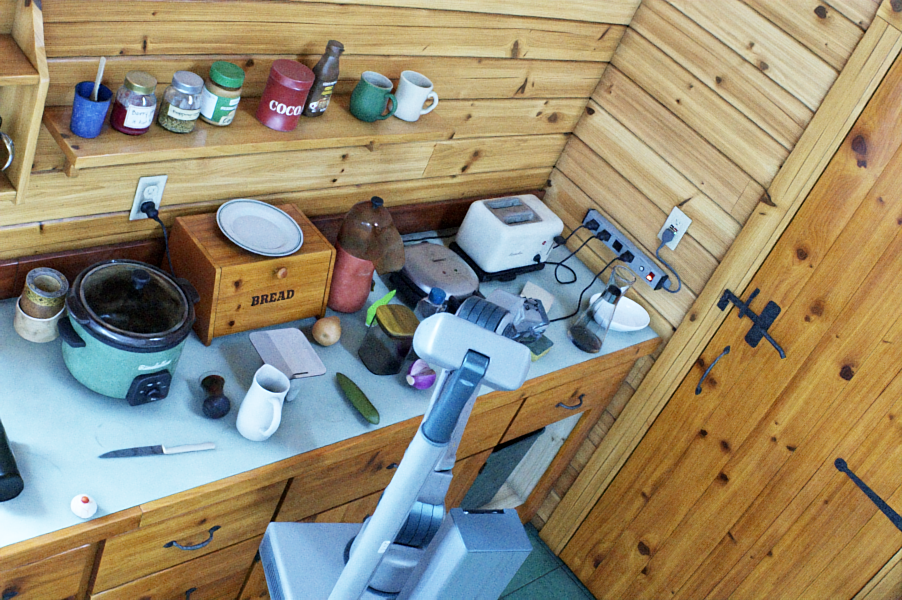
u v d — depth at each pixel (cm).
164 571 212.3
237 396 222.5
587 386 302.7
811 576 289.7
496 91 285.4
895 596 271.7
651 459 323.6
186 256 229.8
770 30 274.0
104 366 198.5
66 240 218.4
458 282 273.1
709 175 295.4
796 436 286.9
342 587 182.0
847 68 258.6
